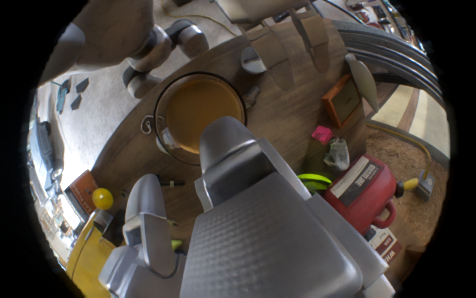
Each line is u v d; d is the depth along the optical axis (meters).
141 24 0.108
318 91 0.211
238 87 0.196
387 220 0.131
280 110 0.218
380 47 0.277
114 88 0.779
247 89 0.199
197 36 0.281
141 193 0.050
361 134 0.265
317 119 0.233
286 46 0.175
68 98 0.552
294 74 0.196
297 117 0.226
